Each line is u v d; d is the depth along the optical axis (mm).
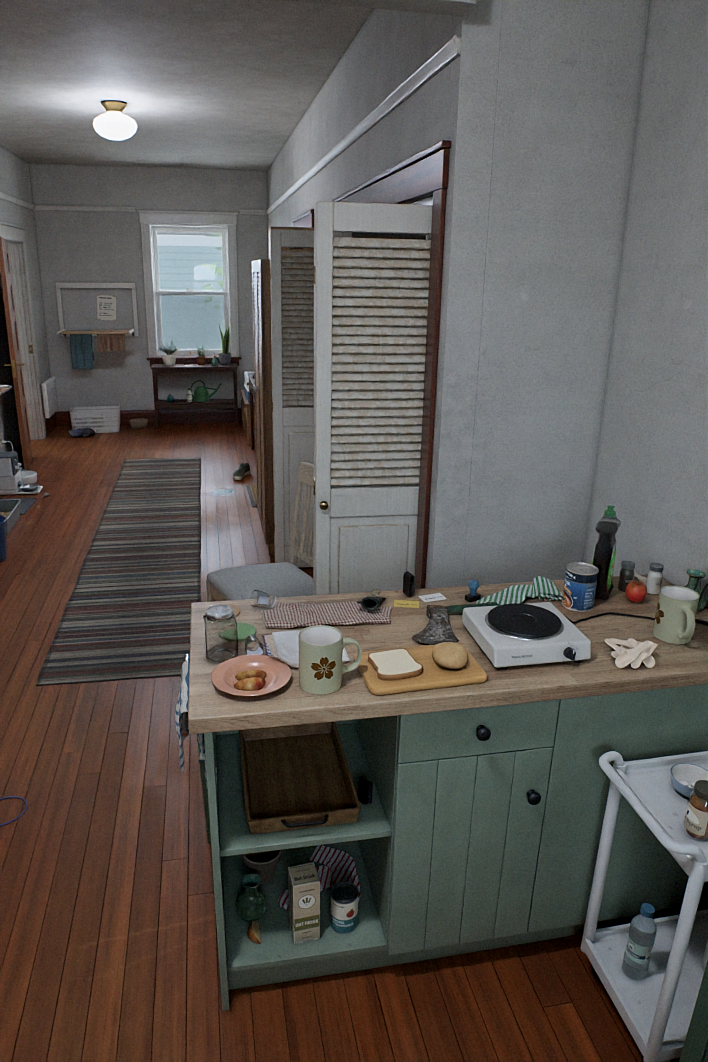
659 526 2313
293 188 5988
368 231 2452
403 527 2828
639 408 2391
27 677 3388
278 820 1773
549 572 2800
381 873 1939
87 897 2197
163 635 3802
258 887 2093
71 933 2072
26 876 2266
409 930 1887
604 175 2349
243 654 1787
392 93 2826
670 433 2234
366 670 1699
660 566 2153
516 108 2232
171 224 8346
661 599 1879
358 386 2628
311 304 4219
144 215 8240
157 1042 1776
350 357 2593
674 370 2198
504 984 1949
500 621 1833
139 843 2417
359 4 2037
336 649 1605
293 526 3521
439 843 1807
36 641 3719
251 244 8579
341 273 2489
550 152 2294
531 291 2430
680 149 2105
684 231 2113
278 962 1866
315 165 4763
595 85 2251
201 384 8998
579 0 2161
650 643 1799
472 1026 1834
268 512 4812
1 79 4363
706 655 1821
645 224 2300
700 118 2010
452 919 1903
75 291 8383
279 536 4598
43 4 3107
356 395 2637
